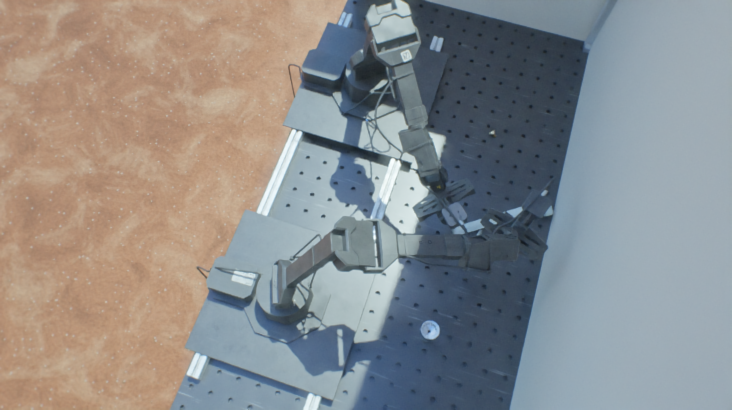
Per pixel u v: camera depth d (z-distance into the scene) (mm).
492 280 1471
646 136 978
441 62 1682
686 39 929
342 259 1027
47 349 2108
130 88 2536
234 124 2465
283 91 2527
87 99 2515
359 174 1599
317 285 1421
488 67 1719
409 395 1366
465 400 1361
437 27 1775
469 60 1728
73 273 2217
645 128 996
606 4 1586
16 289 2194
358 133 1593
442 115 1656
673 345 661
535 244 1235
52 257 2242
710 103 763
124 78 2556
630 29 1316
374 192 1565
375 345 1410
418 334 1420
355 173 1587
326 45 1706
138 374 2073
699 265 658
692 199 728
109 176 2373
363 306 1410
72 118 2479
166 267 2225
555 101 1673
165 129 2457
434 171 1278
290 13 2690
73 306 2168
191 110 2492
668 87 944
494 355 1400
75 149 2421
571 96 1679
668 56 992
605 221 1061
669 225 774
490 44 1750
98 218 2303
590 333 955
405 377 1381
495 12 1765
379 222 1094
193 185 2356
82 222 2297
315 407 1327
